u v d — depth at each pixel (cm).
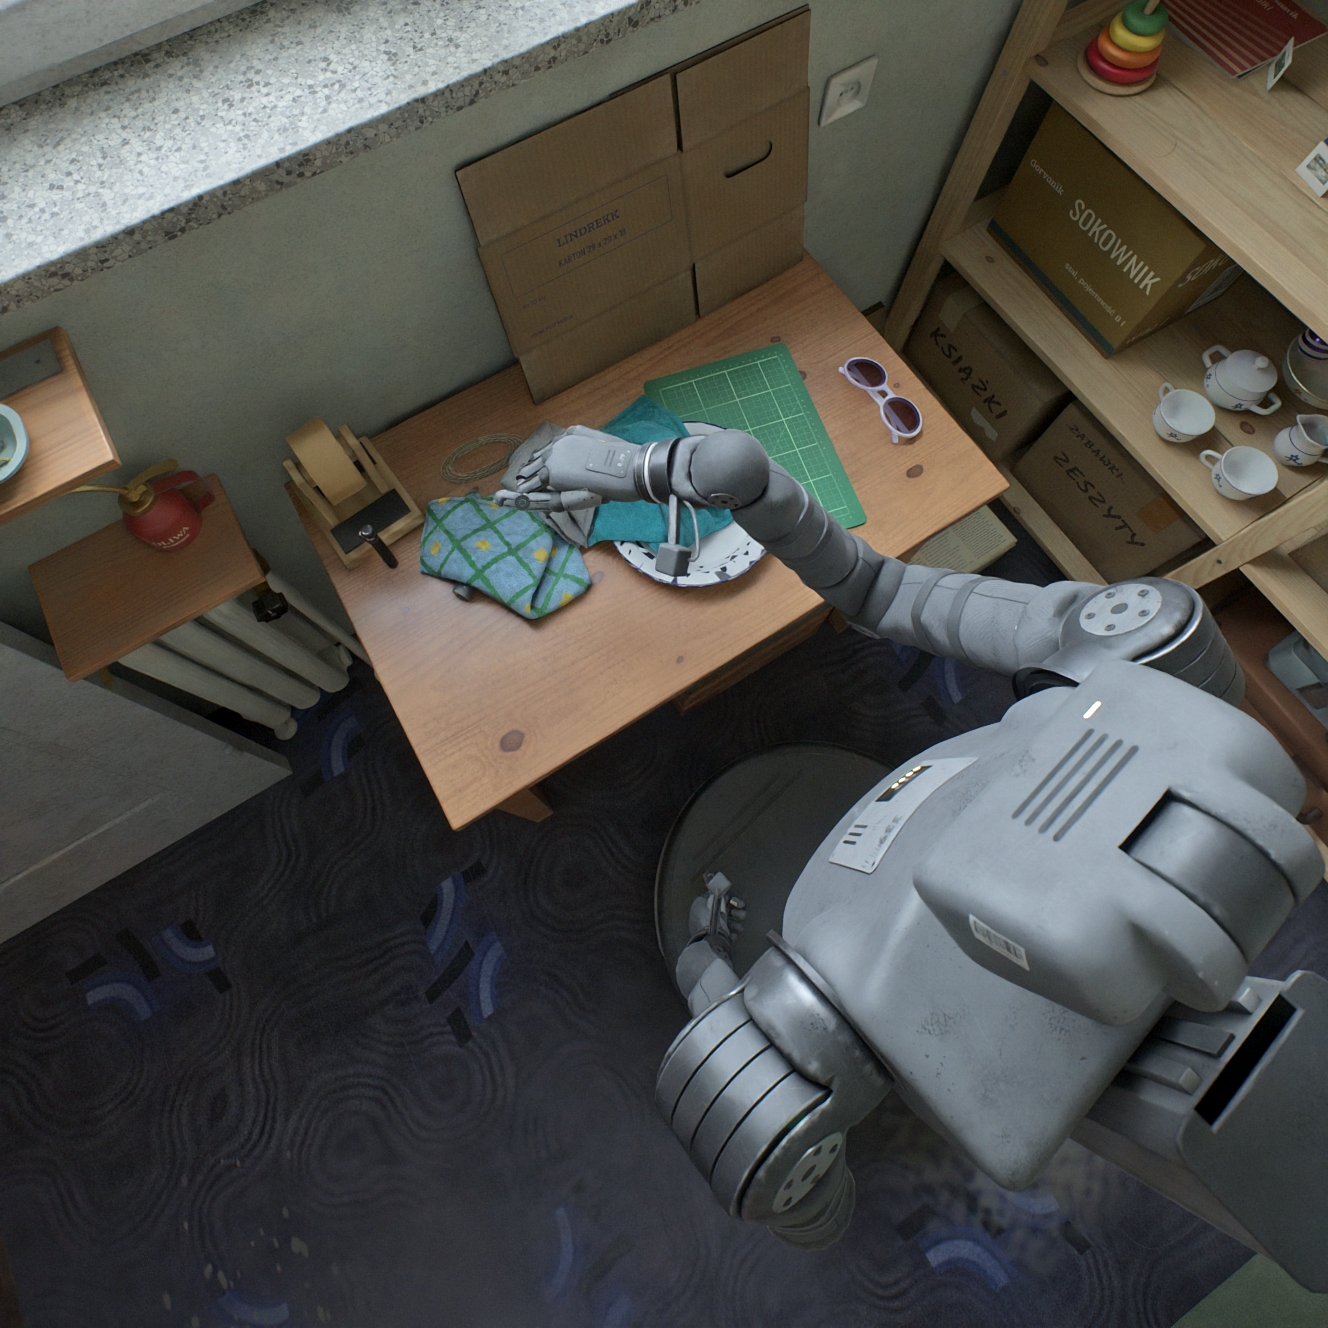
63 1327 145.1
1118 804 41.0
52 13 76.7
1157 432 144.3
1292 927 163.3
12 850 143.9
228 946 166.9
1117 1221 146.8
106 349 90.0
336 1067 158.6
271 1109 156.3
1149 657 64.9
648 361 127.9
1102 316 148.3
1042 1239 146.2
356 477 104.8
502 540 112.4
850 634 187.4
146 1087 158.2
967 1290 143.8
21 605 116.1
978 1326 142.0
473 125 91.8
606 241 111.2
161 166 78.9
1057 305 156.5
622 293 118.7
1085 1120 59.2
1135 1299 142.8
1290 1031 48.8
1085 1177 149.3
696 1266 146.0
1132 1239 145.8
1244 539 134.8
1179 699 43.6
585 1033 159.6
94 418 80.3
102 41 80.6
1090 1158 150.3
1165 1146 49.6
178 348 94.9
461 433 124.0
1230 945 36.5
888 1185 149.6
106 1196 152.0
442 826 174.3
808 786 150.3
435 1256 147.5
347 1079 157.8
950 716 180.1
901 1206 148.4
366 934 167.0
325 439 102.7
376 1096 156.7
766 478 79.7
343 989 163.5
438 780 105.4
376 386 118.8
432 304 111.3
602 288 116.2
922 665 184.3
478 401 126.0
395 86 82.0
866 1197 149.0
